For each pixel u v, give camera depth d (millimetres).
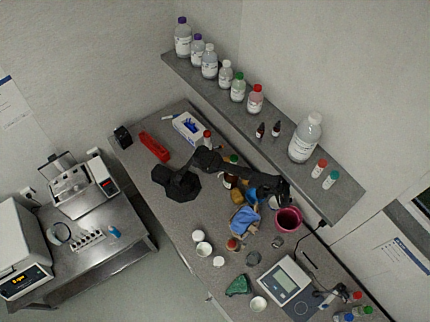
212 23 1204
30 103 1209
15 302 1328
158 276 2049
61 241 1593
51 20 982
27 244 1273
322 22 711
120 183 2256
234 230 1245
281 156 1006
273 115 1124
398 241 846
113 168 2053
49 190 1514
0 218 1329
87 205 1650
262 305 1127
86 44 1196
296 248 1285
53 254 1537
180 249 1306
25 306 1348
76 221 1679
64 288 1807
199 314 1870
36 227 1554
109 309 1871
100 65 1343
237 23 1056
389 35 548
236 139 1660
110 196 1751
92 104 1498
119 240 1613
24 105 1187
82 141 1651
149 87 1689
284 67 977
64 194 1536
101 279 1874
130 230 1653
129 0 1156
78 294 1807
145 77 1607
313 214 1328
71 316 1807
